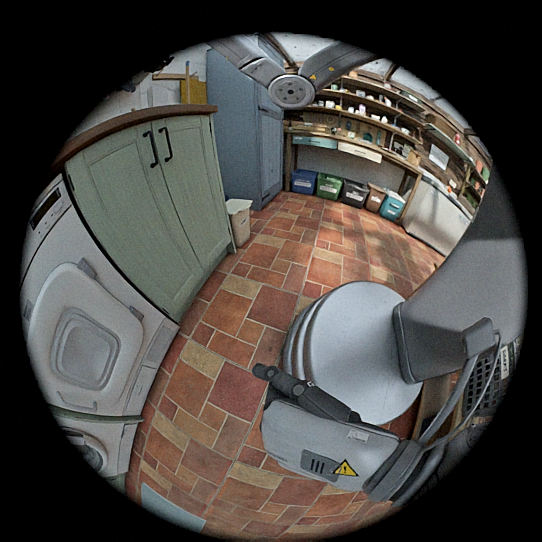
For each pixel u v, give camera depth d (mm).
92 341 173
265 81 91
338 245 1040
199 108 197
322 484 203
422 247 1169
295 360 404
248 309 737
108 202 165
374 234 1184
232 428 407
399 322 351
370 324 386
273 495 175
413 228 1173
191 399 464
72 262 106
